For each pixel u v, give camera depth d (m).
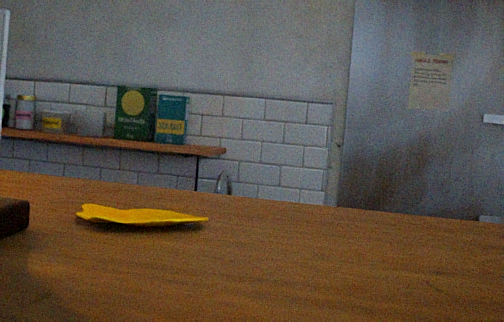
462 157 2.328
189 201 0.524
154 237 0.374
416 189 2.364
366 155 2.394
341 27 2.399
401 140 2.368
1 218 0.329
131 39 2.555
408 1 2.343
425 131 2.350
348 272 0.328
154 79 2.543
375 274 0.328
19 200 0.357
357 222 0.489
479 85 2.307
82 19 2.591
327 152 2.422
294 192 2.451
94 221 0.405
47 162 2.641
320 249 0.380
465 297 0.295
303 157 2.441
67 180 0.586
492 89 2.298
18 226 0.349
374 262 0.356
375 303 0.275
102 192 0.532
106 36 2.575
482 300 0.291
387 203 2.386
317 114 2.423
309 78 2.429
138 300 0.253
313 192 2.438
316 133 2.427
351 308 0.266
